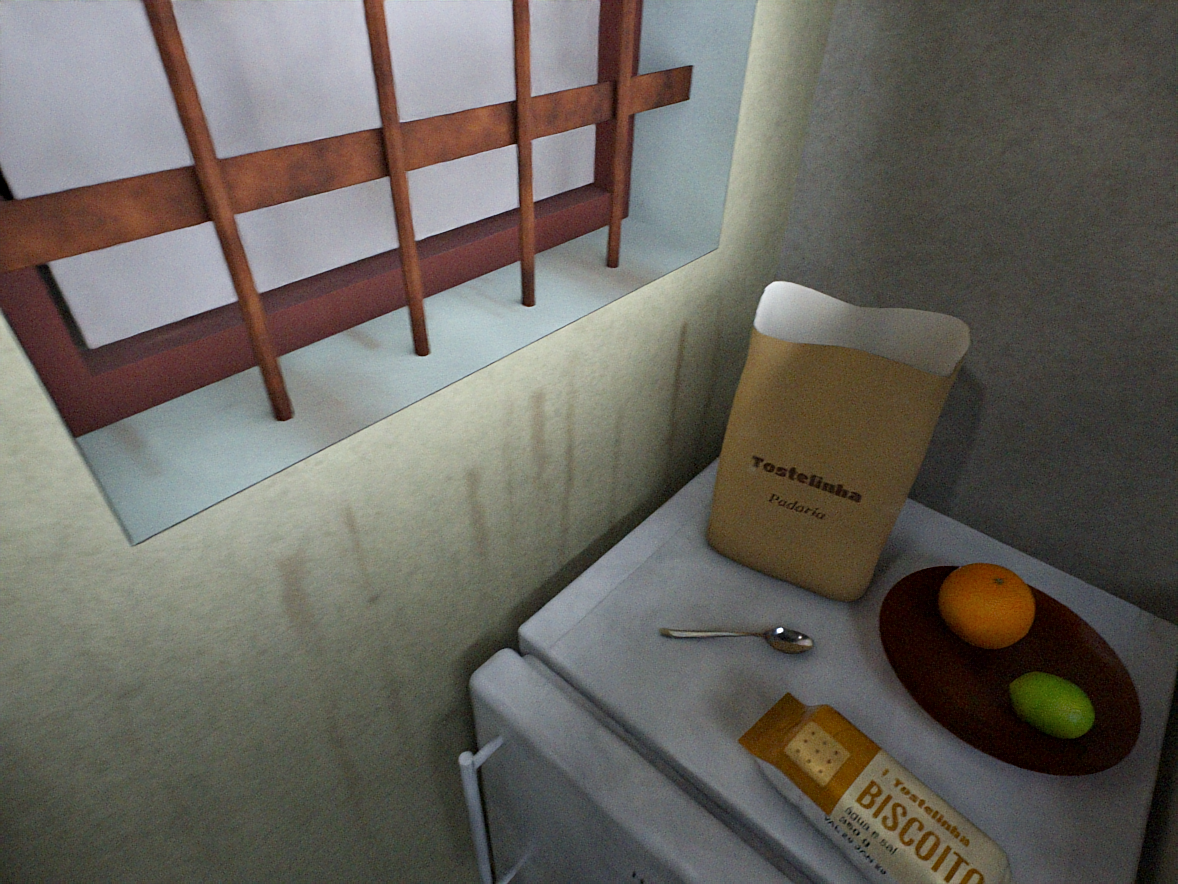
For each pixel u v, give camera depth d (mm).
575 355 569
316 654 486
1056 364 660
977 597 589
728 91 596
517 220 621
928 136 642
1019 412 703
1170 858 504
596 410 634
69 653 344
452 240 580
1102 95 548
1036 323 655
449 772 729
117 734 387
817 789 470
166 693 401
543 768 564
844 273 758
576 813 561
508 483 576
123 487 377
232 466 394
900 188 679
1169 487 645
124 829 421
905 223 692
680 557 703
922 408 517
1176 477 637
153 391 431
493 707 579
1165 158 541
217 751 453
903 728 564
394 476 468
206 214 353
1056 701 535
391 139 402
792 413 568
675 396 750
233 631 419
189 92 314
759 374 566
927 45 610
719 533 684
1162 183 549
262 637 439
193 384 448
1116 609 670
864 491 574
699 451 874
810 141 716
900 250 707
